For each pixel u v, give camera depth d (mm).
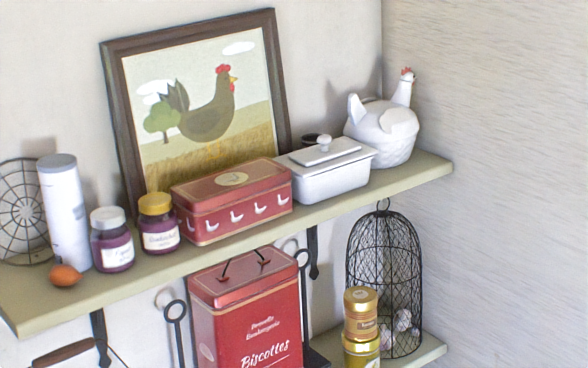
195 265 1271
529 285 1494
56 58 1248
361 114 1512
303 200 1411
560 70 1308
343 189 1446
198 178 1355
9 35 1196
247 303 1478
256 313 1499
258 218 1356
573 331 1440
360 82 1630
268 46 1447
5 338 1340
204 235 1298
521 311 1529
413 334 1754
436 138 1582
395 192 1491
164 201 1268
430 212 1656
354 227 1656
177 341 1484
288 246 1649
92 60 1283
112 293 1197
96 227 1211
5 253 1245
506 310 1560
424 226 1684
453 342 1713
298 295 1553
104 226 1207
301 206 1415
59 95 1269
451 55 1489
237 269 1516
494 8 1380
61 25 1237
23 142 1257
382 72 1654
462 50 1464
